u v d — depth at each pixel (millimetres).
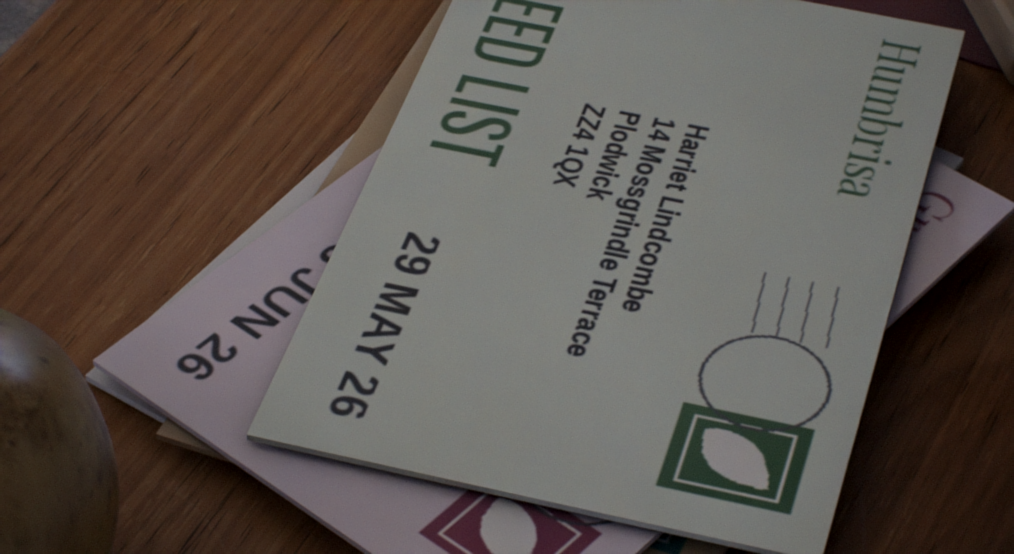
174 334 598
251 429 575
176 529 573
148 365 592
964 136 657
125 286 621
